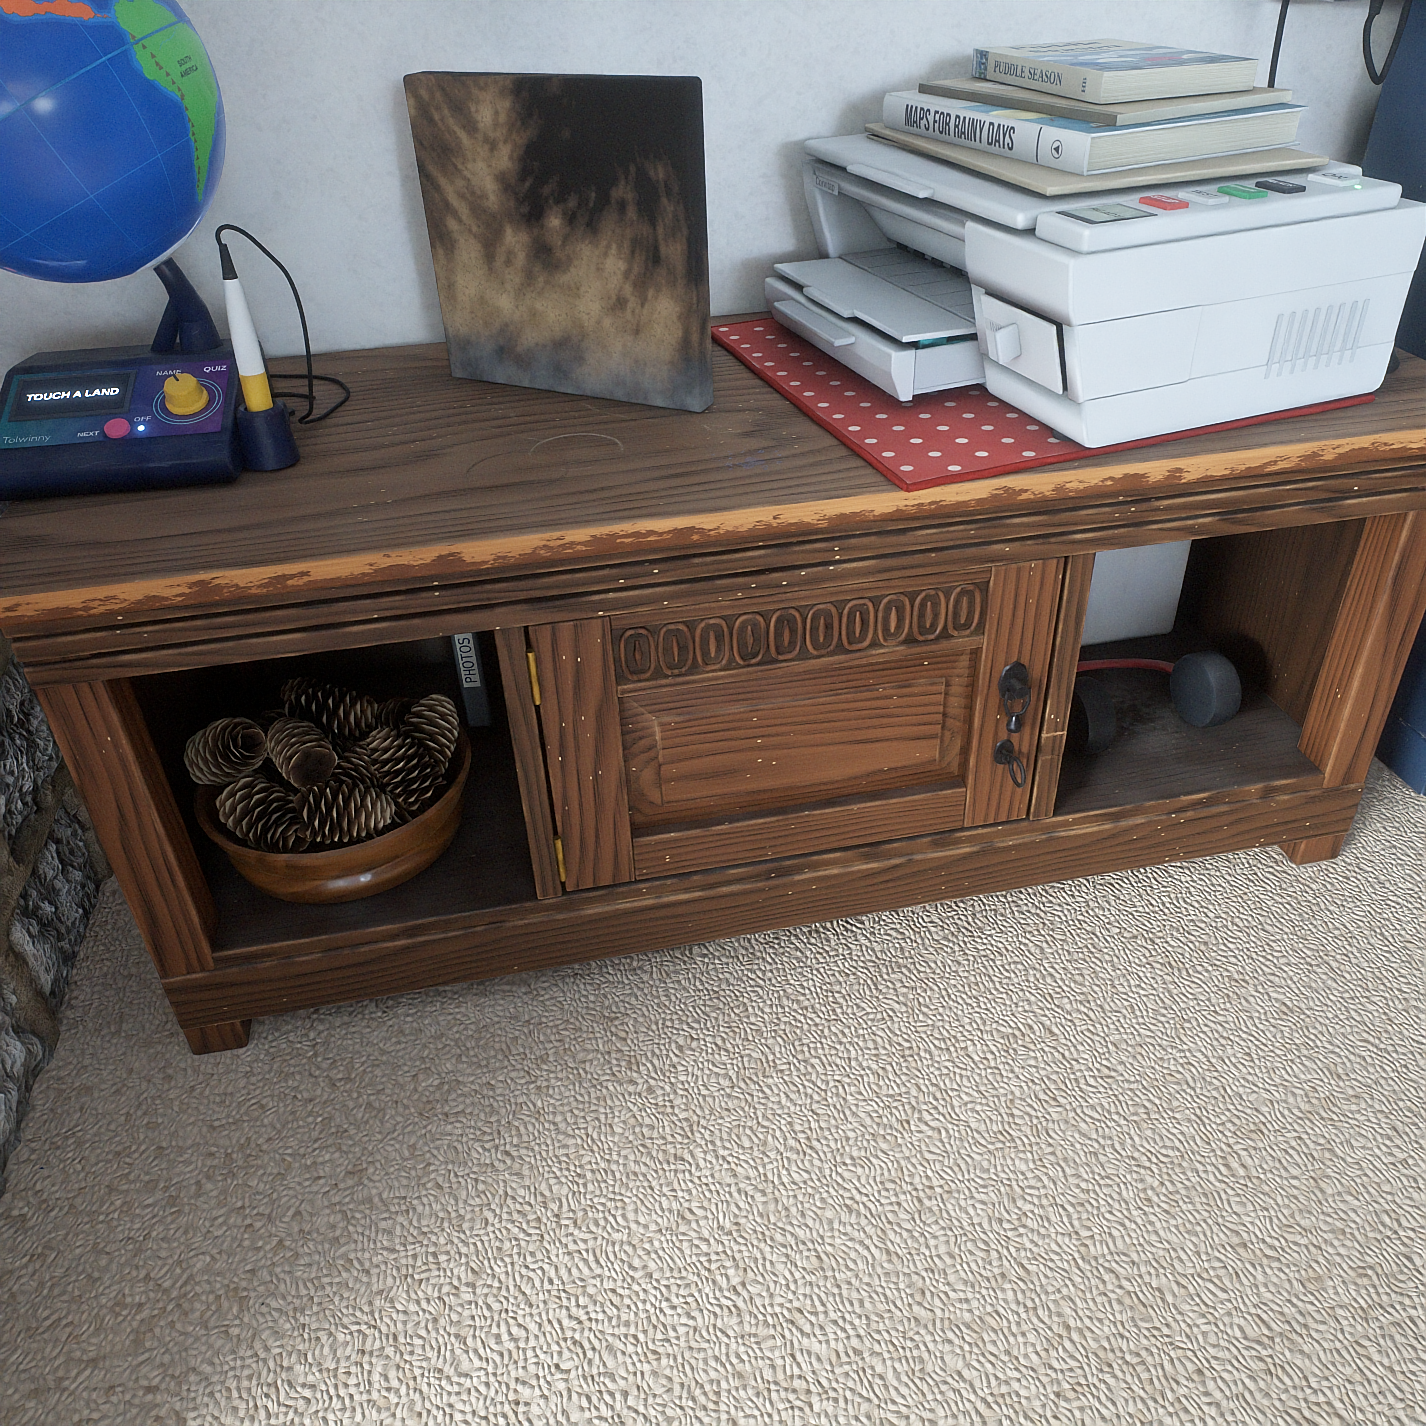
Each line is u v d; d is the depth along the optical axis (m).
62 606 0.726
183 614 0.759
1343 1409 0.728
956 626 0.902
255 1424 0.745
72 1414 0.754
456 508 0.797
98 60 0.707
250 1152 0.910
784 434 0.884
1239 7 1.096
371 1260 0.833
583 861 0.955
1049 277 0.759
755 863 0.995
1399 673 1.011
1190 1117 0.904
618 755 0.903
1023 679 0.935
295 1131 0.924
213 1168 0.900
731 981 1.035
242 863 0.973
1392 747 1.235
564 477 0.833
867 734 0.941
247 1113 0.940
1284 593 1.120
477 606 0.809
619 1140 0.907
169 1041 1.004
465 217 0.930
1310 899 1.091
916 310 0.923
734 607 0.850
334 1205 0.870
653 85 0.806
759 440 0.876
